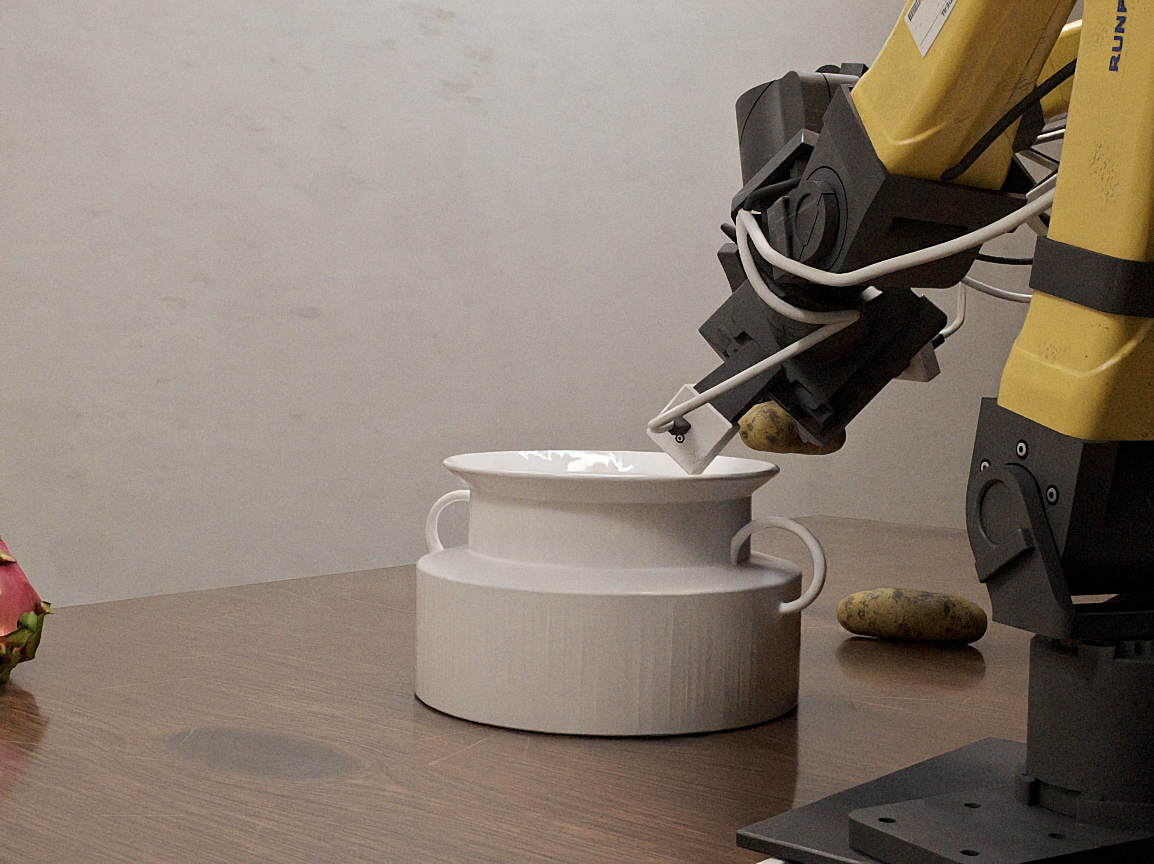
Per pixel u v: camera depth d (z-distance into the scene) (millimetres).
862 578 1396
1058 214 571
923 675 980
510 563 850
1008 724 854
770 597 842
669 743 798
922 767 660
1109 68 545
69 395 1270
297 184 1415
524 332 1622
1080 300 554
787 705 865
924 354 1093
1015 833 538
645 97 1734
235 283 1374
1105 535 558
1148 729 545
